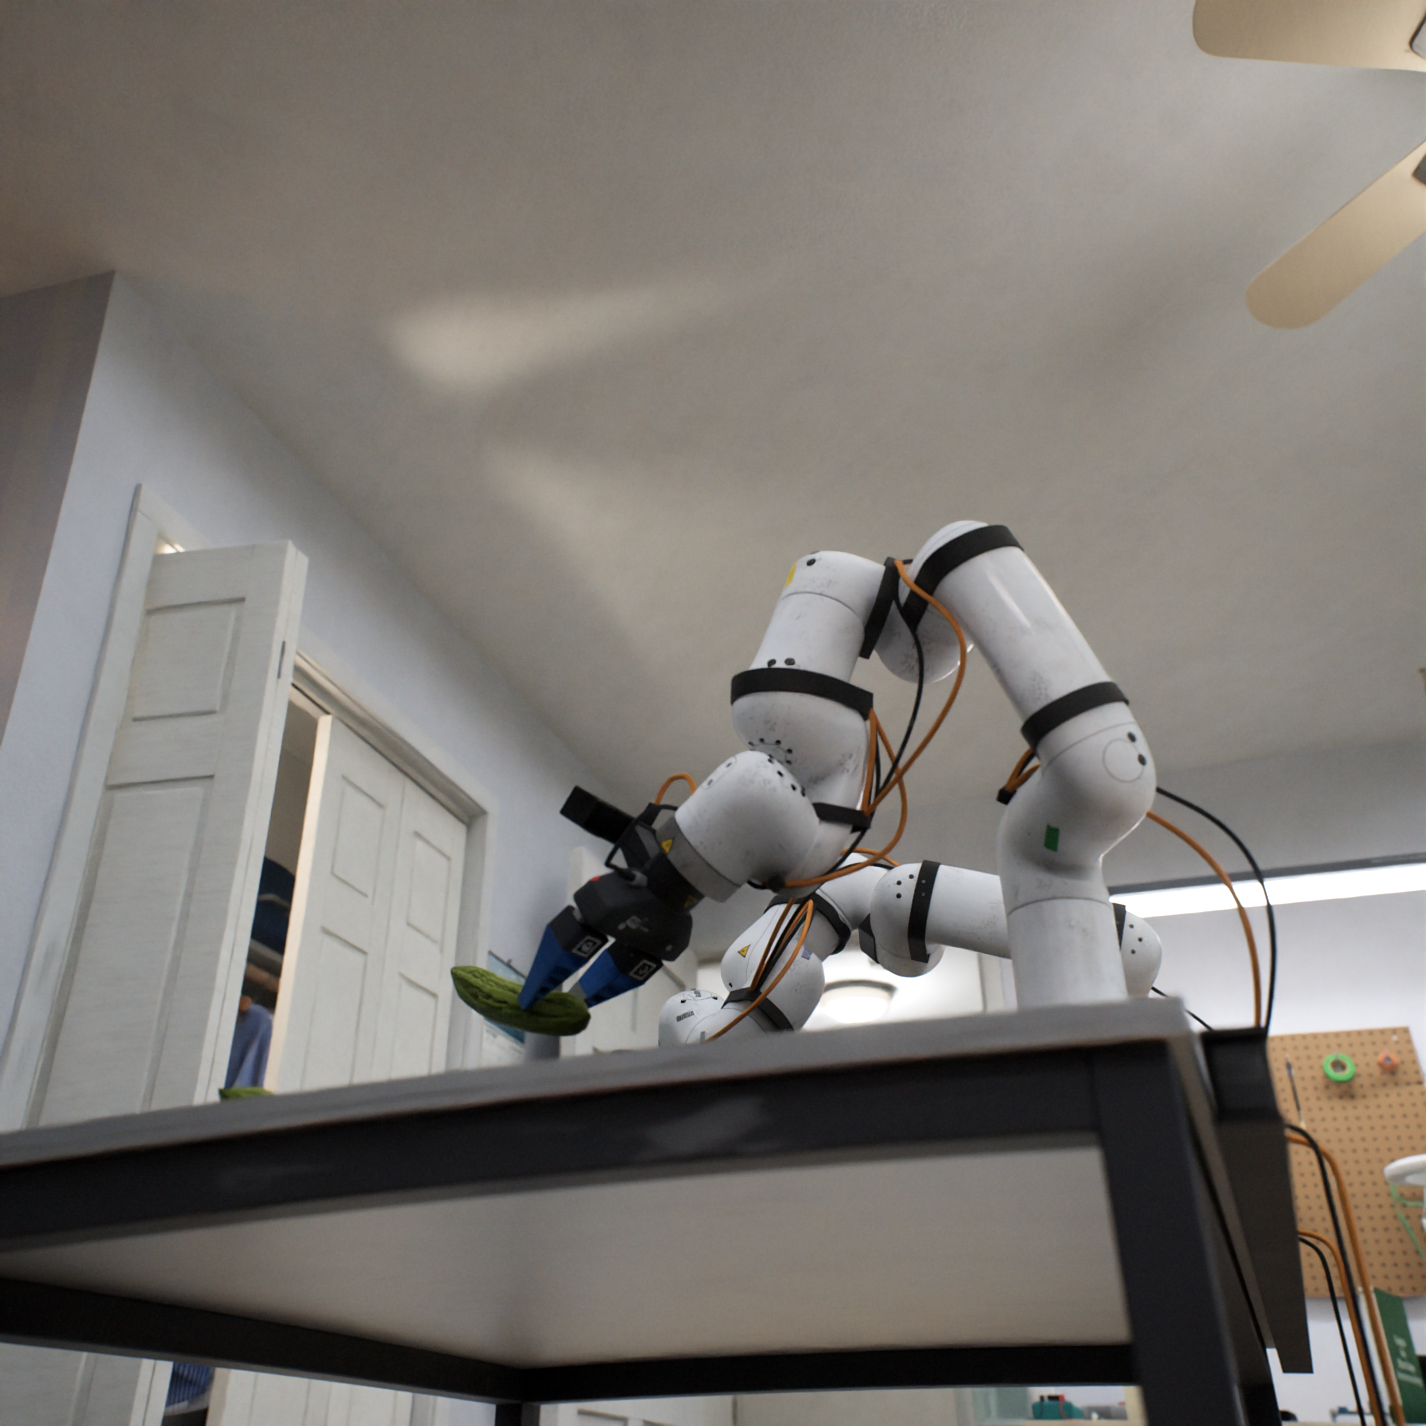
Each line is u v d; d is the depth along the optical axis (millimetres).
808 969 1471
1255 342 2751
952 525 1149
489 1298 1354
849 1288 1332
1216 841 4166
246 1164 794
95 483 2422
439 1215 1011
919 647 1159
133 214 2470
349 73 2235
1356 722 4052
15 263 2567
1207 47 1944
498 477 3062
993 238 2515
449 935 3377
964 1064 690
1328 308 2350
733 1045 726
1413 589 3482
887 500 3143
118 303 2565
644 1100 735
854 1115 697
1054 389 2847
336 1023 2889
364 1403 2812
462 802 3497
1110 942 1102
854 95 2268
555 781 4021
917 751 1116
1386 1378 963
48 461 2399
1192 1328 615
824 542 3275
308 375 2795
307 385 2819
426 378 2800
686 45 2192
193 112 2299
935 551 1131
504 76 2236
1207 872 4135
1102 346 2748
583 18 2155
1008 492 3126
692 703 3921
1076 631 1113
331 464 3025
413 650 3352
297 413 2889
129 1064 2100
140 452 2544
